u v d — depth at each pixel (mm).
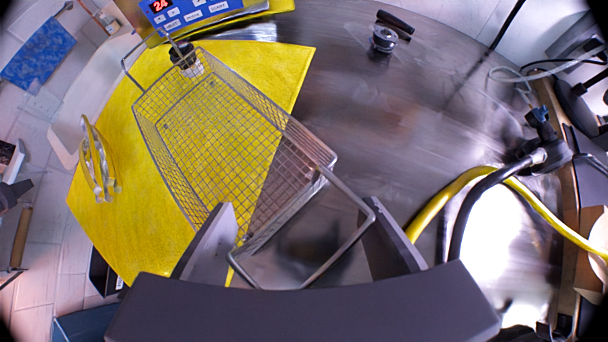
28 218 273
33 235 333
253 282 75
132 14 197
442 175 176
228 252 83
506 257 132
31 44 196
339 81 223
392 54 234
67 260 502
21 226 245
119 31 472
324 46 247
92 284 650
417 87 213
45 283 353
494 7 174
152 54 299
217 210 92
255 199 185
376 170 185
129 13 192
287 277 161
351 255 163
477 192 135
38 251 348
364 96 213
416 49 237
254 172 194
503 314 108
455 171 175
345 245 78
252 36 271
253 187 189
